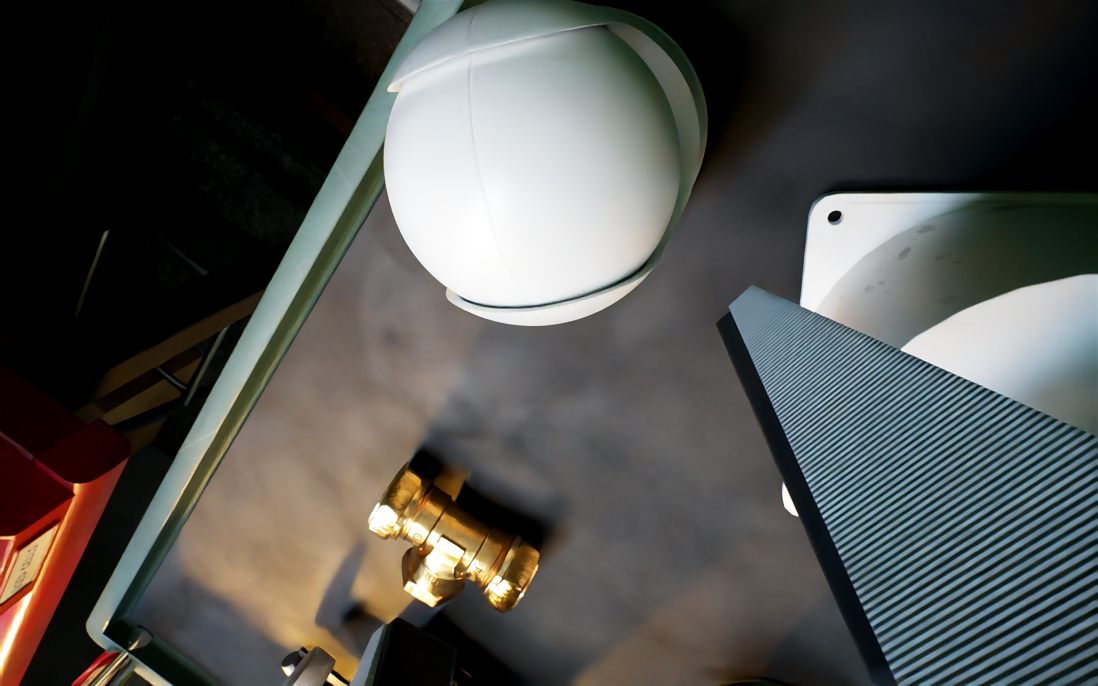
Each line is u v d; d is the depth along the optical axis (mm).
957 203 212
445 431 303
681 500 286
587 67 132
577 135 129
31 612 426
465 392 292
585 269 142
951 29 200
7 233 1223
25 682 1078
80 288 1080
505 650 347
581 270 142
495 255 137
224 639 402
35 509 341
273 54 929
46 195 1131
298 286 274
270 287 277
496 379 285
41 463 354
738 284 245
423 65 135
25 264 884
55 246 925
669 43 197
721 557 292
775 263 238
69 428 376
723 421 267
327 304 292
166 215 1251
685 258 246
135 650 410
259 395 324
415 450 311
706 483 280
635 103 135
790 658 304
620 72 135
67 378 407
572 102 129
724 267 243
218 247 1250
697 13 214
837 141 219
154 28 1113
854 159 219
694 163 185
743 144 226
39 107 1094
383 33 1024
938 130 210
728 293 247
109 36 1006
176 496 341
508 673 353
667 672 326
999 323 157
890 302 186
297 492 340
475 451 303
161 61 1133
